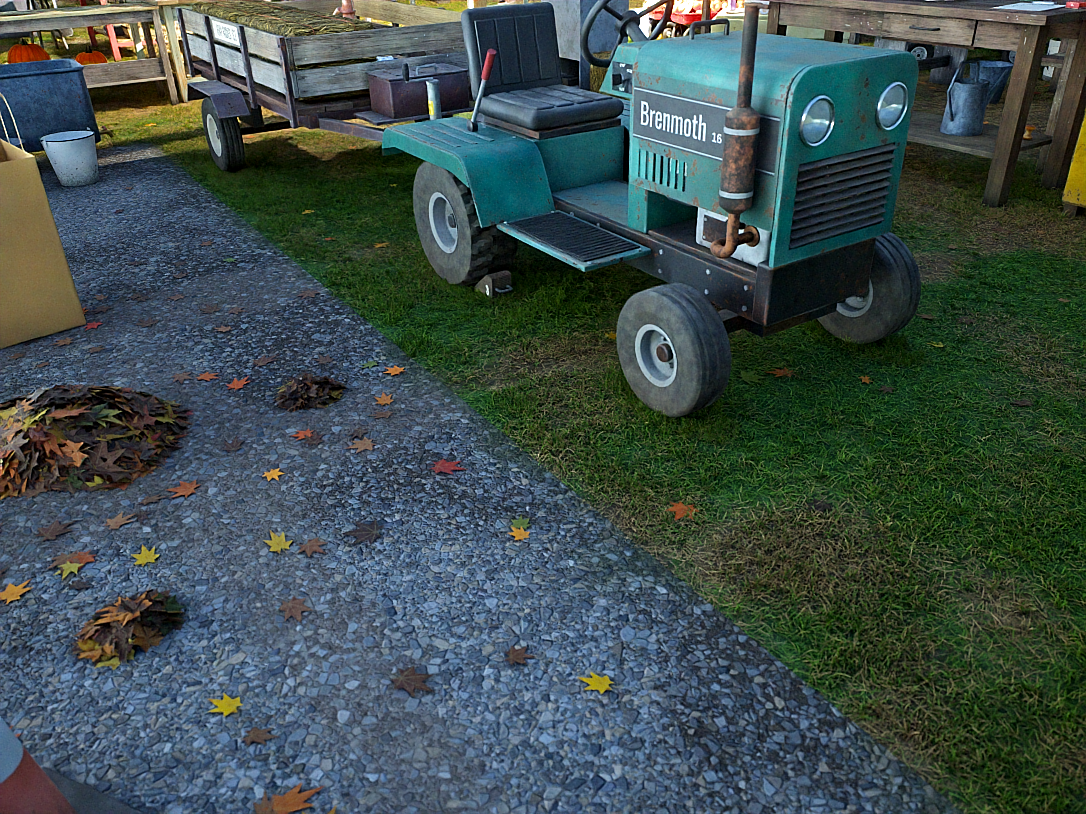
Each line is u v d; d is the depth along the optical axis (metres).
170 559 2.064
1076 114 4.268
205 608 1.915
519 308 3.237
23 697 1.708
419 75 4.143
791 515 2.137
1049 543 2.010
